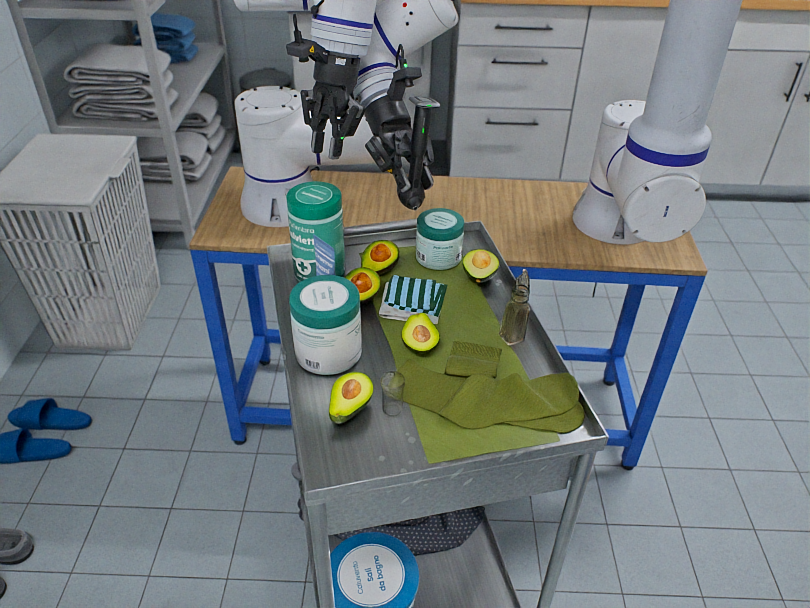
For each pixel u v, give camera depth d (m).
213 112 3.243
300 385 1.130
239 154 3.535
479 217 1.745
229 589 1.755
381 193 1.830
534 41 2.779
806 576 1.800
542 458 1.025
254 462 2.058
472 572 1.650
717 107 2.927
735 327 2.550
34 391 2.267
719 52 1.228
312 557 1.675
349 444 1.038
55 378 2.313
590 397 2.274
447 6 1.197
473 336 1.223
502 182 1.881
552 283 2.741
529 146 3.069
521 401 1.095
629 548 1.856
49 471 2.025
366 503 1.036
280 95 1.610
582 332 2.519
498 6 2.699
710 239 2.991
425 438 1.048
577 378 2.340
